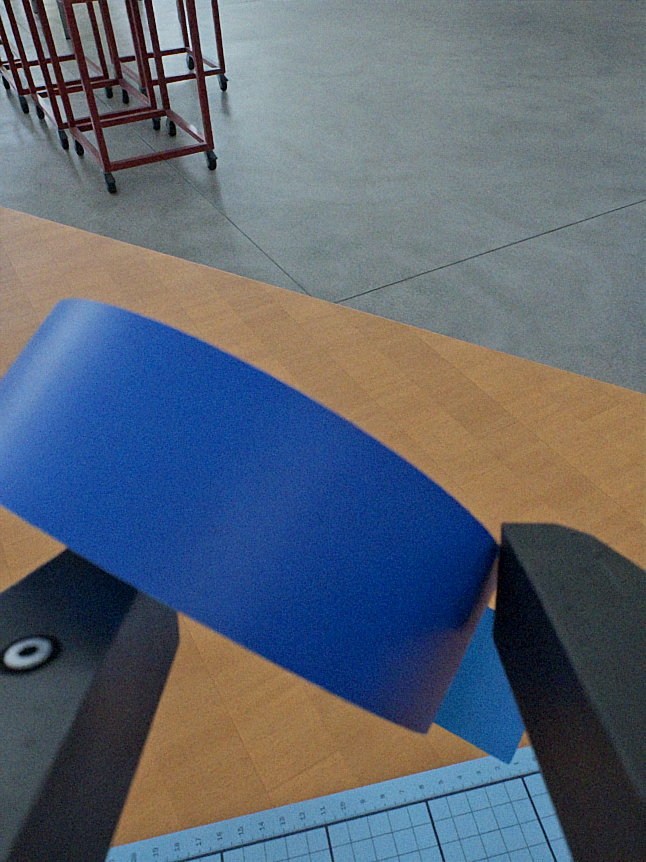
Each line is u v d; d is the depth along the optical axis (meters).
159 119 3.484
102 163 2.887
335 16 5.386
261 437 0.101
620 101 3.777
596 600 0.101
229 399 0.102
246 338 0.634
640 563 0.441
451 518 0.113
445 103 3.802
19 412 0.111
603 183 2.983
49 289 0.704
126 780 0.098
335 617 0.102
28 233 0.798
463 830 0.326
